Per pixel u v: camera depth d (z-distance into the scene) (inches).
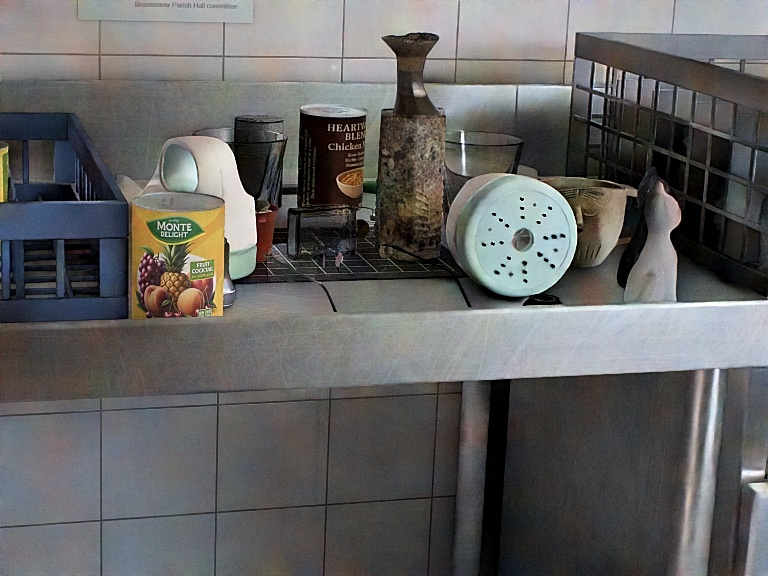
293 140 75.38
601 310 51.97
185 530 79.75
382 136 58.76
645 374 65.49
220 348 48.57
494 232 54.04
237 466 79.64
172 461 78.58
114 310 50.15
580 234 59.06
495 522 84.72
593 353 52.30
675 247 63.75
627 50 67.63
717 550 59.79
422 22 76.31
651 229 53.76
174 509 79.28
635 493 66.79
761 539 57.53
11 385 47.02
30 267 55.54
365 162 76.69
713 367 53.77
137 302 49.54
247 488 80.11
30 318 49.45
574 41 78.79
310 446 80.49
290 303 53.23
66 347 47.19
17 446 76.13
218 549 80.54
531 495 78.74
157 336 47.90
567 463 74.03
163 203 49.19
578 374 52.37
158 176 56.16
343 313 49.62
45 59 71.75
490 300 54.80
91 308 49.92
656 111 65.22
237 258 54.42
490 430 83.17
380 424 81.28
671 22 80.00
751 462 58.04
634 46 67.05
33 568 77.98
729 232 60.54
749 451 57.89
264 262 58.39
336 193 67.65
